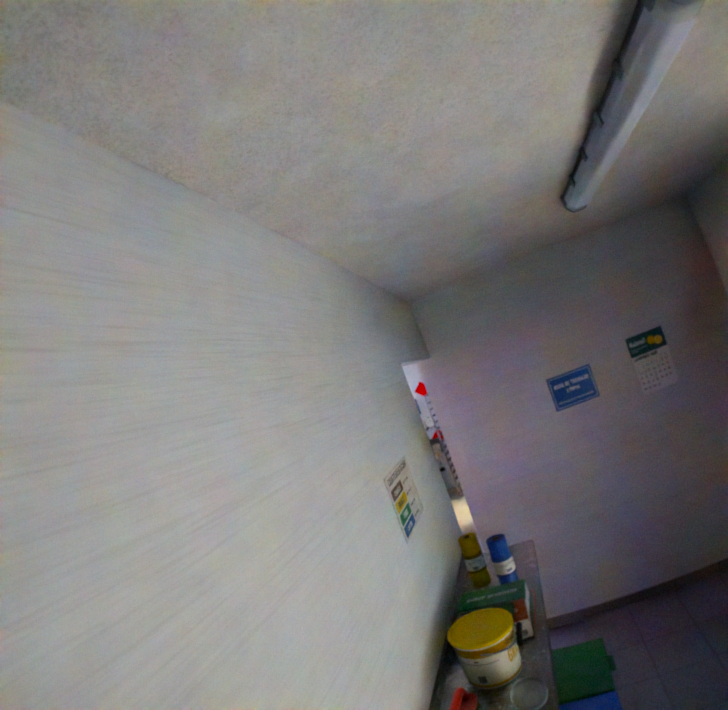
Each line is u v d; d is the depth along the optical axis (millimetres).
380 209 1284
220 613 505
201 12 448
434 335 3008
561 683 1499
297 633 625
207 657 452
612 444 2669
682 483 2524
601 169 1263
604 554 2667
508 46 694
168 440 550
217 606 506
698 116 1243
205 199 873
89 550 381
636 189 2012
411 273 2231
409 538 1262
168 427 559
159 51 481
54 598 325
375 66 661
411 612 1069
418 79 729
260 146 779
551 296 2786
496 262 2717
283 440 826
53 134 512
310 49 578
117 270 566
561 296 2767
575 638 2526
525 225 2037
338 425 1100
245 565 588
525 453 2834
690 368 2519
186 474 556
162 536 476
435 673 1052
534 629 1146
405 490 1399
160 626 416
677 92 1028
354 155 931
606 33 705
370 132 859
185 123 639
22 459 353
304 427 926
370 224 1377
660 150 1505
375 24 565
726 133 1500
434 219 1533
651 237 2587
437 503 1741
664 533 2550
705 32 744
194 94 584
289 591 654
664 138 1381
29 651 281
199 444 604
